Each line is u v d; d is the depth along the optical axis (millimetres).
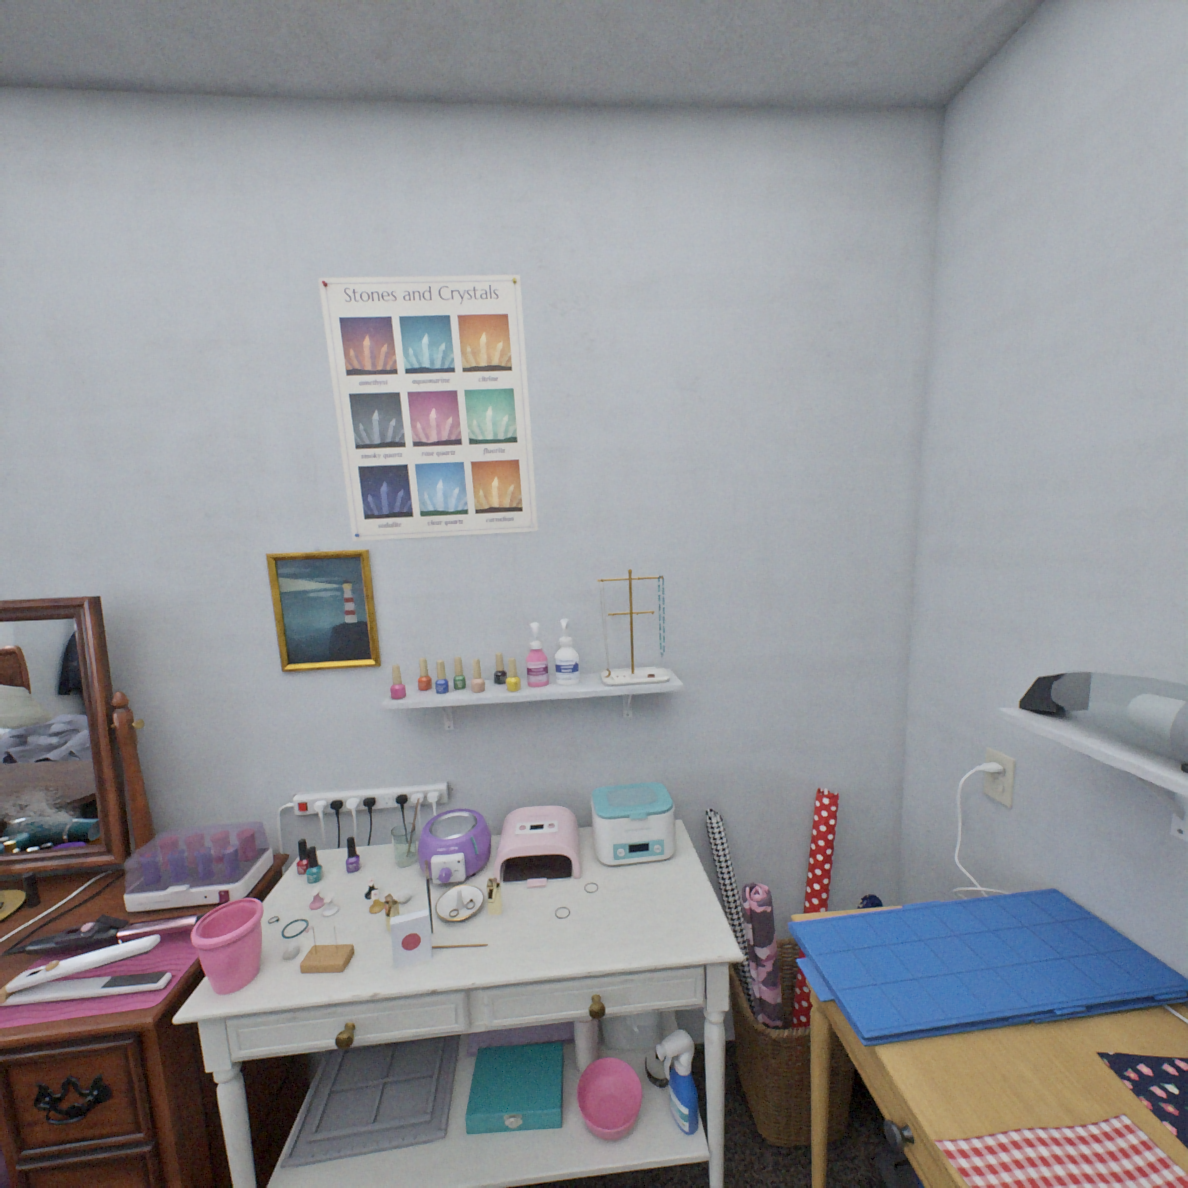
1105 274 895
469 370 1220
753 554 1342
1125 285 866
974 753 1218
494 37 997
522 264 1197
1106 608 916
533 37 999
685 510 1311
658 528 1313
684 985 951
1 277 1125
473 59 1040
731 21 986
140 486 1205
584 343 1233
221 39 987
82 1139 902
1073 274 947
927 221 1253
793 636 1384
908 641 1411
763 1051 1236
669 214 1206
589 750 1388
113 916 1104
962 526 1217
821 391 1293
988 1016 783
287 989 904
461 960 945
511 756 1373
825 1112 1030
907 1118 727
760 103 1177
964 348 1189
